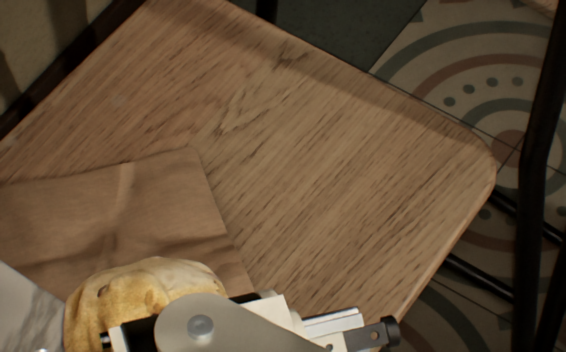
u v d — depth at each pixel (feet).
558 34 3.363
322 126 3.804
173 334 1.480
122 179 3.716
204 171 3.734
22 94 5.474
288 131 3.798
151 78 3.907
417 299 5.221
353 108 3.834
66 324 2.221
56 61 5.556
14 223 3.608
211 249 3.485
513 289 4.458
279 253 3.592
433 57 5.838
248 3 6.020
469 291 5.234
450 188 3.687
